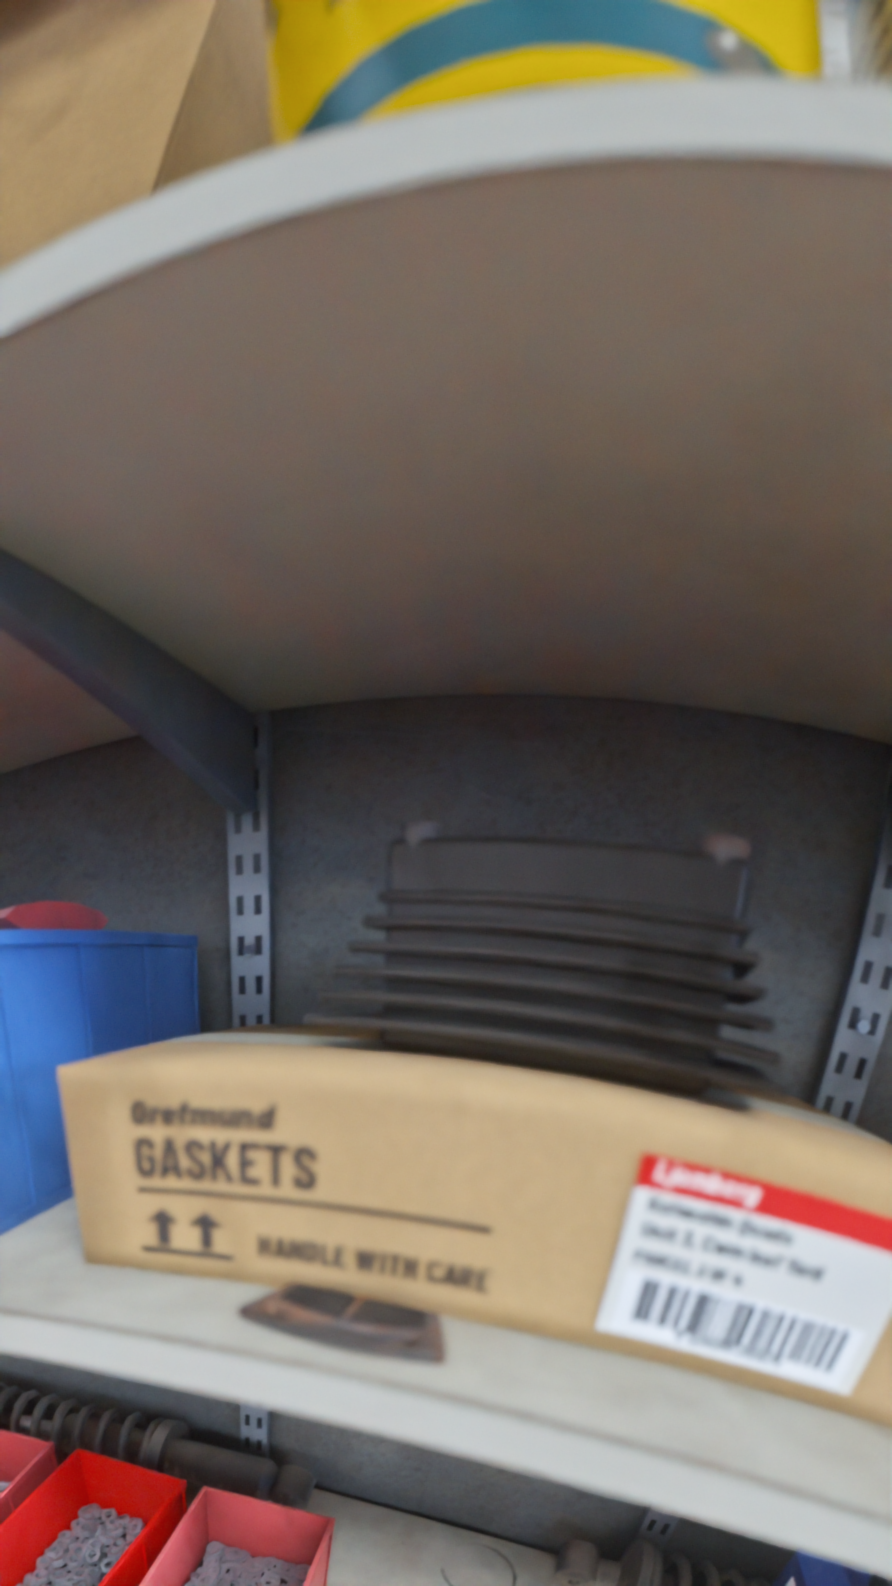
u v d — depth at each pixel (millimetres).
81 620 141
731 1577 437
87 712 236
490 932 178
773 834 196
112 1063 200
